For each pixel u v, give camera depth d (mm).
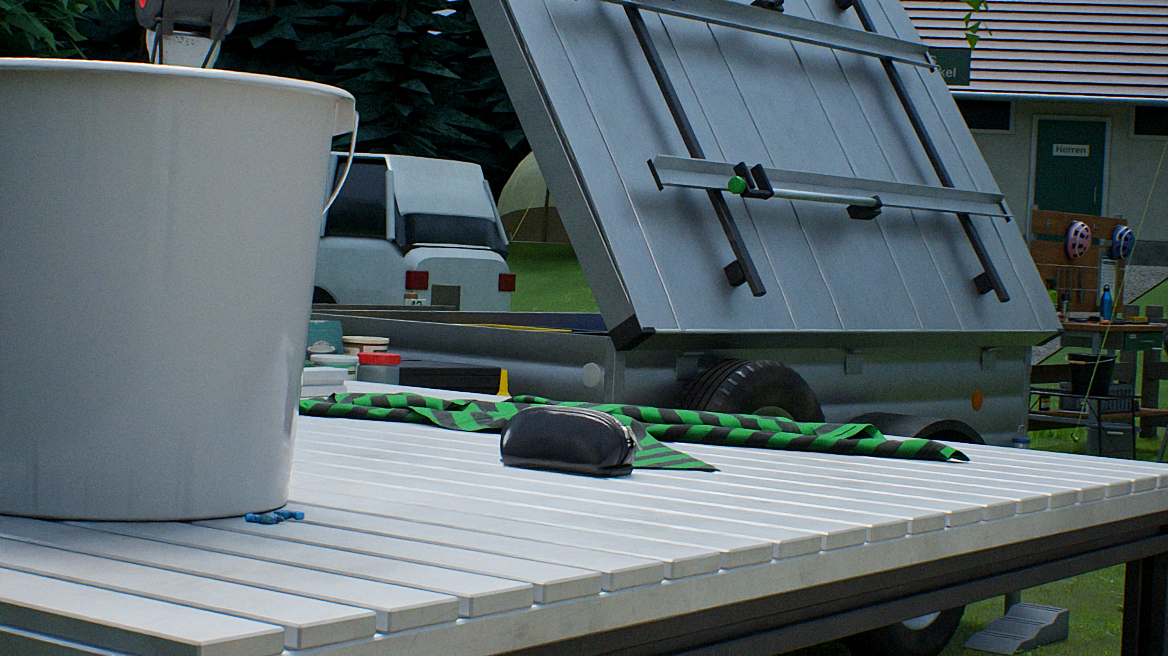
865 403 5312
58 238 1119
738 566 1153
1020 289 5893
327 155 1234
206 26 1984
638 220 4562
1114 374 13080
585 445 1498
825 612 1280
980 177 6077
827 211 5250
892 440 1757
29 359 1130
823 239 5162
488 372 4547
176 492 1150
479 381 4535
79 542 1059
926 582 1397
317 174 1215
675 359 4636
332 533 1136
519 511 1271
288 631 863
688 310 4545
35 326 1127
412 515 1228
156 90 1117
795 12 5751
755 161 5104
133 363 1131
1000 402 5898
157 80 1116
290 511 1179
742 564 1156
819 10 5880
